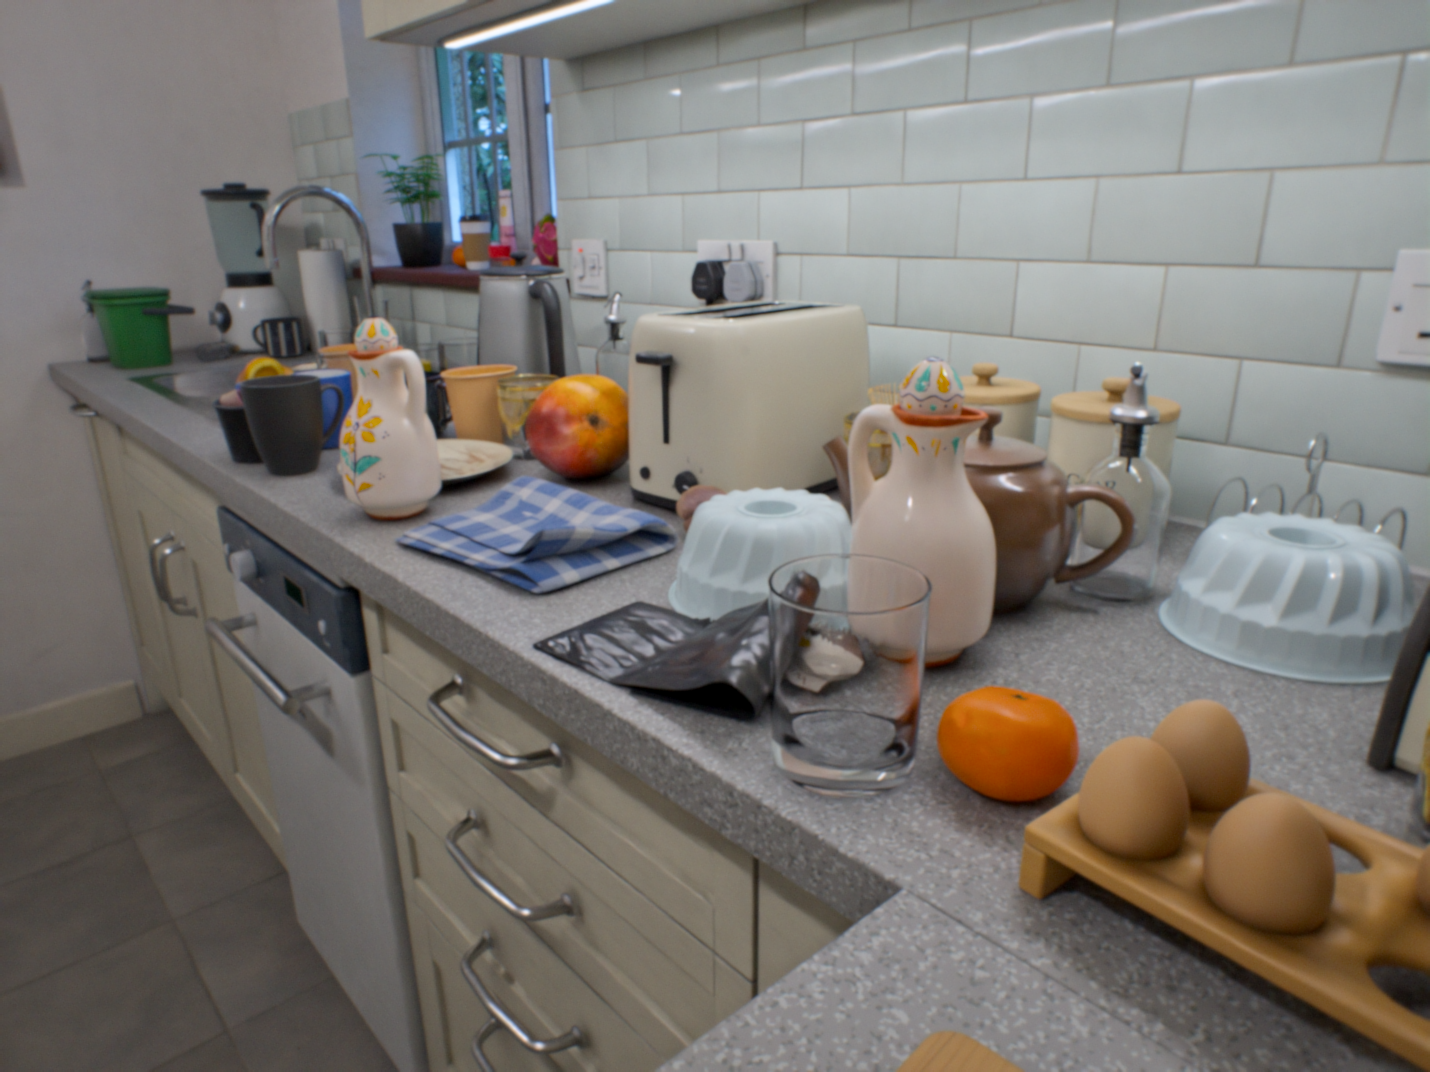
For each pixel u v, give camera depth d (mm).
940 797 485
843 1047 340
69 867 1857
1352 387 774
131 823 1991
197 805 2049
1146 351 895
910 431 580
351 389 1267
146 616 2182
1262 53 768
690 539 722
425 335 2028
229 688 1659
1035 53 907
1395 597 598
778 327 900
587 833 732
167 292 2014
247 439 1171
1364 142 731
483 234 1889
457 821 954
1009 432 887
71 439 2191
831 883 458
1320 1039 339
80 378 1903
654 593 755
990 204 979
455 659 869
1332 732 537
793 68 1130
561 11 1062
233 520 1257
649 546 838
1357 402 773
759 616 581
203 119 2214
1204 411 865
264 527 1168
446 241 2232
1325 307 775
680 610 714
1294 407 809
